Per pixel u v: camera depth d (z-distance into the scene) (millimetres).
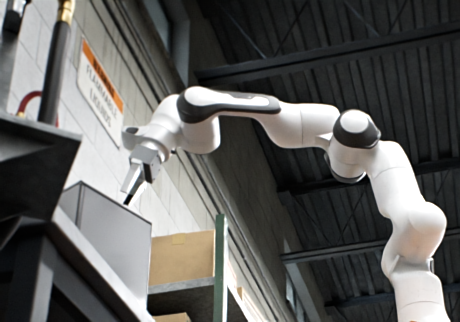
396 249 1943
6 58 1195
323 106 2118
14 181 1029
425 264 1969
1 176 1020
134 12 3660
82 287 1346
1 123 942
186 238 2933
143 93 3610
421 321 1804
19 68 2531
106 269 1376
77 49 2977
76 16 3021
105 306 1424
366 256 7397
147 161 1990
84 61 3010
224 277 2712
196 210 4123
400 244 1922
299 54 4387
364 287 7882
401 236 1906
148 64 3742
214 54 5008
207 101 1999
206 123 2024
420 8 4998
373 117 5835
